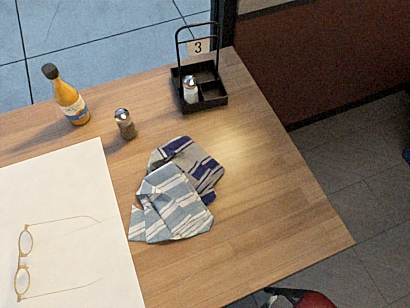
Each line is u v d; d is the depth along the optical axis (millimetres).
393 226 1648
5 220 590
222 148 675
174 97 743
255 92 753
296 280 1511
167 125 703
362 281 1511
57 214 597
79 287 510
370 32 1338
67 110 640
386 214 1681
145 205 599
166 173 602
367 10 1196
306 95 1610
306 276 1521
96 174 641
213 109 727
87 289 532
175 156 637
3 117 710
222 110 725
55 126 699
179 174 598
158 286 537
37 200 611
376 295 1481
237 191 626
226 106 731
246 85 764
